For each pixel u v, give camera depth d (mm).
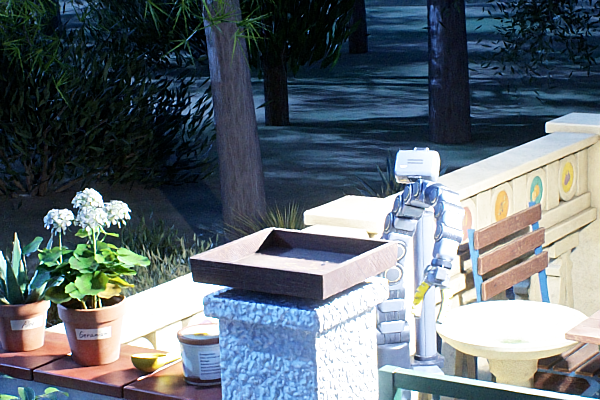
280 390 2637
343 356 2658
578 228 5290
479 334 4321
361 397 2723
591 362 4460
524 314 4403
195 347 2799
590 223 5441
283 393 2635
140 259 2953
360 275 2618
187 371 2825
